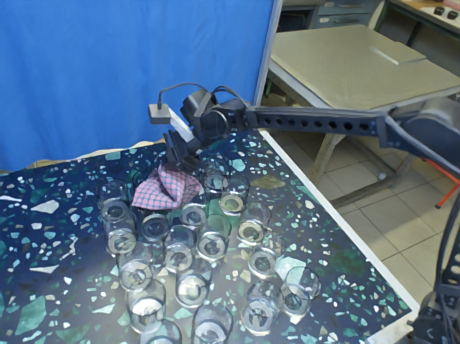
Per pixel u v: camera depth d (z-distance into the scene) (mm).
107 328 718
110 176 1030
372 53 1845
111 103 1003
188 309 771
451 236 2034
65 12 798
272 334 756
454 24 2233
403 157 2547
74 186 983
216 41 1039
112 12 835
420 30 3018
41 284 766
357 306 833
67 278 784
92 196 965
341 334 777
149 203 843
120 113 1032
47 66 851
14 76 849
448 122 454
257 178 1112
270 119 662
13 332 688
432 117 457
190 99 765
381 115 498
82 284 779
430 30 2942
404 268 1819
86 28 843
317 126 627
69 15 807
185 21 945
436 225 2083
